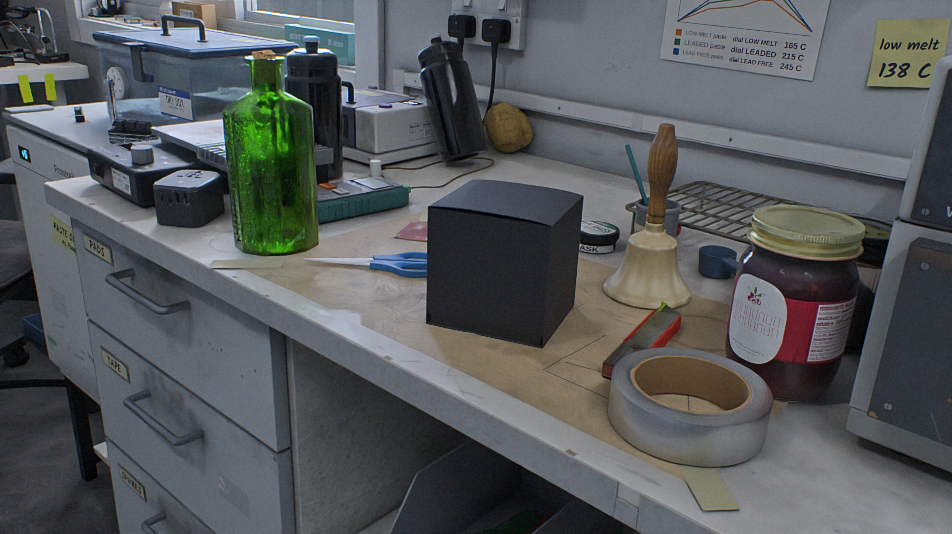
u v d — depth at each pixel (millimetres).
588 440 523
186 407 954
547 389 579
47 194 1021
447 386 581
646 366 561
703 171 1095
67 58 2300
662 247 717
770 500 472
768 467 503
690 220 976
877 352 495
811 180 999
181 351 924
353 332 657
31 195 1419
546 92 1242
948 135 438
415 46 1412
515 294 632
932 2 867
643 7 1095
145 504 1133
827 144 975
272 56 768
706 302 739
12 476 1712
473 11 1281
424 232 889
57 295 1461
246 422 856
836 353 556
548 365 614
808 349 546
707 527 449
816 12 945
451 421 579
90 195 979
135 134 1210
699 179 1102
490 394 572
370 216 945
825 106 966
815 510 466
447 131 1143
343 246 843
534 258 615
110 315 1044
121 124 1217
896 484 492
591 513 850
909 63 894
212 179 901
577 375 601
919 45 884
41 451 1797
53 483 1694
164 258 838
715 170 1083
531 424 538
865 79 929
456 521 926
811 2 946
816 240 522
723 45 1031
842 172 972
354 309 696
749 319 561
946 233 452
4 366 2142
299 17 1670
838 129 963
